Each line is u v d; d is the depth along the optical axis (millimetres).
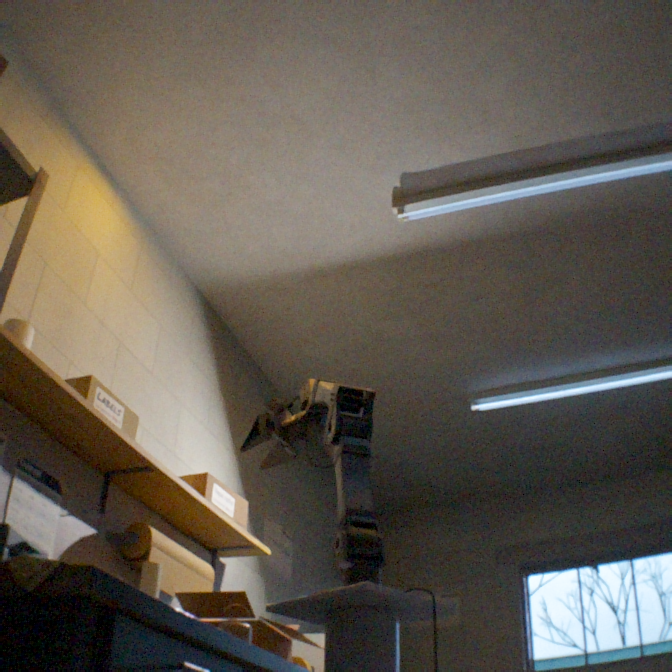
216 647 1297
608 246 2929
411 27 2135
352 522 1310
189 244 2975
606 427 4229
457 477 4805
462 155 2563
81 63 2233
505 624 4596
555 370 3714
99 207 2540
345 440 1405
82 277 2377
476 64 2239
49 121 2301
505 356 3614
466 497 5088
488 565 4867
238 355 3505
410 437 4334
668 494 4682
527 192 2582
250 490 3359
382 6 2076
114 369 2475
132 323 2640
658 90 2267
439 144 2525
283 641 2052
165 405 2767
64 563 1042
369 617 1121
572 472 4754
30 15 2064
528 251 2973
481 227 2866
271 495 3579
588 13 2049
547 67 2231
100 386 2053
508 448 4450
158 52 2212
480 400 3883
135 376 2598
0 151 1418
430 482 4873
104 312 2474
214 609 1904
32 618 1030
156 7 2073
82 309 2349
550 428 4236
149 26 2129
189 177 2670
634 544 4581
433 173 2639
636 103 2322
